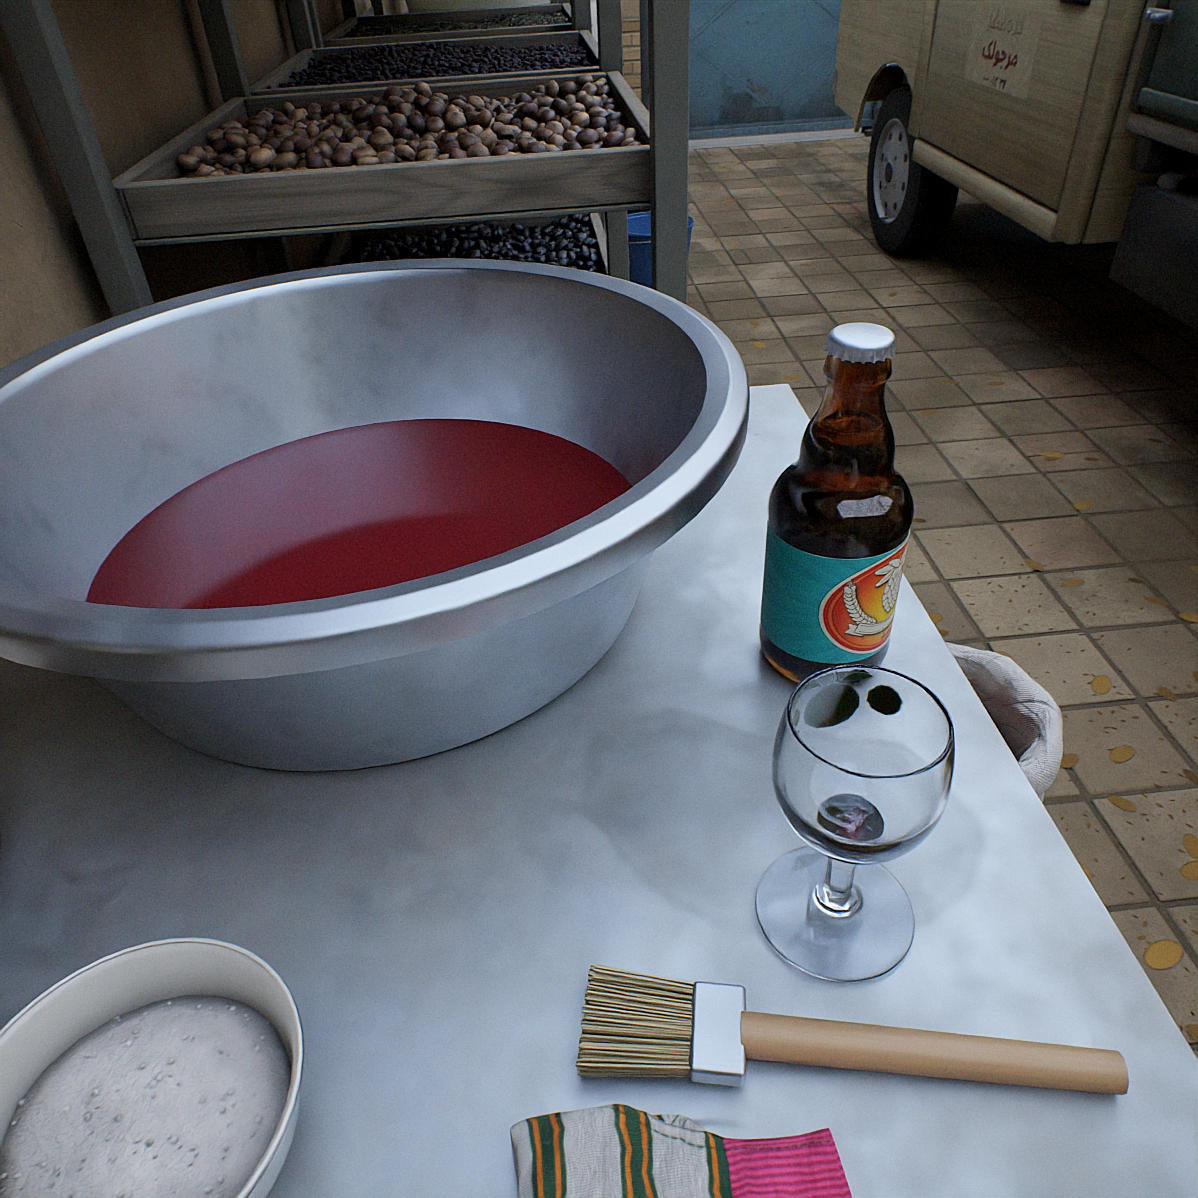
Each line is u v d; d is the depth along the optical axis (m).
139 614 0.332
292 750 0.426
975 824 0.408
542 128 0.928
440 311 0.659
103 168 0.758
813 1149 0.303
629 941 0.370
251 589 0.522
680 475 0.392
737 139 5.577
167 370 0.607
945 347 2.910
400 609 0.328
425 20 2.066
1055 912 0.371
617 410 0.604
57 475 0.536
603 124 0.986
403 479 0.616
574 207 0.824
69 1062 0.310
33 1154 0.289
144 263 0.938
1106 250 3.585
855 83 3.714
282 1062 0.313
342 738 0.418
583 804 0.428
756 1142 0.305
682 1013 0.333
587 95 1.054
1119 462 2.287
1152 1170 0.296
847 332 0.395
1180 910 1.293
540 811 0.426
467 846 0.412
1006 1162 0.300
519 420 0.668
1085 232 2.337
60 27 0.808
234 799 0.441
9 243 0.699
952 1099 0.316
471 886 0.395
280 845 0.418
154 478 0.601
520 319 0.644
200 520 0.586
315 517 0.582
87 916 0.393
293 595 0.516
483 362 0.665
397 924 0.382
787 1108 0.316
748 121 5.415
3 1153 0.292
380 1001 0.355
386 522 0.573
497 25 1.892
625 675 0.498
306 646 0.322
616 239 1.317
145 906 0.395
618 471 0.608
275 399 0.656
